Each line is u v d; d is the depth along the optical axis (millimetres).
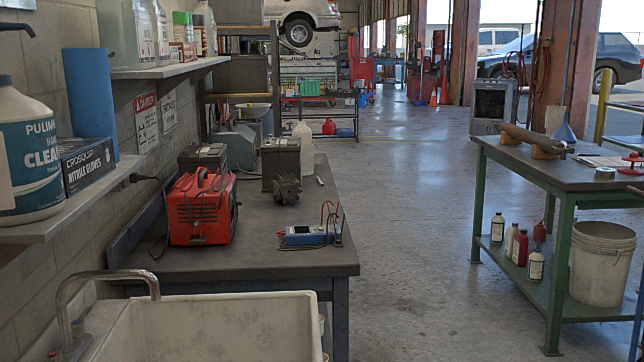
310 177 2526
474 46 12123
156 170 2118
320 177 2523
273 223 1889
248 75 3090
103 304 1400
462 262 3745
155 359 1478
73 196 979
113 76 1367
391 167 6591
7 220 806
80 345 1172
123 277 1099
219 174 1852
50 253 1188
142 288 1550
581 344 2722
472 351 2673
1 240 785
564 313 2634
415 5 16575
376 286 3395
